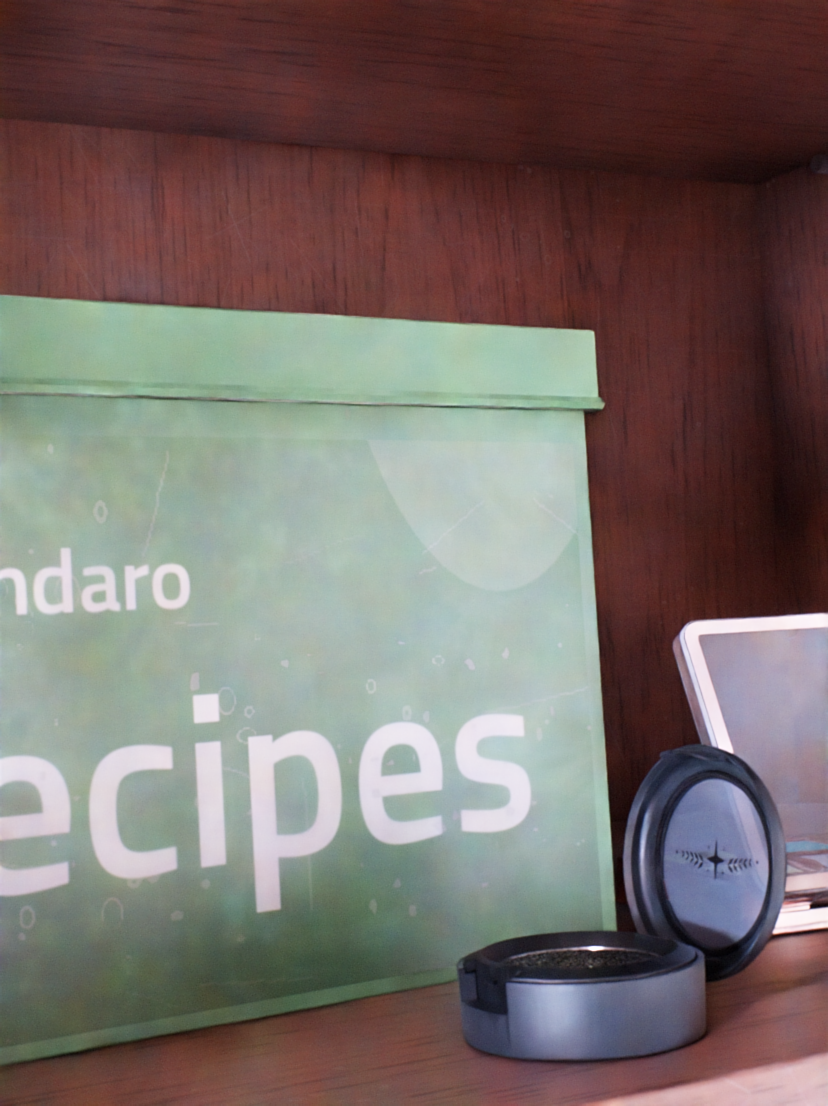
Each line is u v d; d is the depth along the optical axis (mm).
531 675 330
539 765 329
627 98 495
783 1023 269
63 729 279
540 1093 237
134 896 283
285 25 421
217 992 289
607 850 337
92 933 279
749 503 592
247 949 293
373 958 306
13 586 277
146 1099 245
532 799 328
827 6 428
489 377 329
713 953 282
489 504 328
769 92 496
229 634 297
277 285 517
